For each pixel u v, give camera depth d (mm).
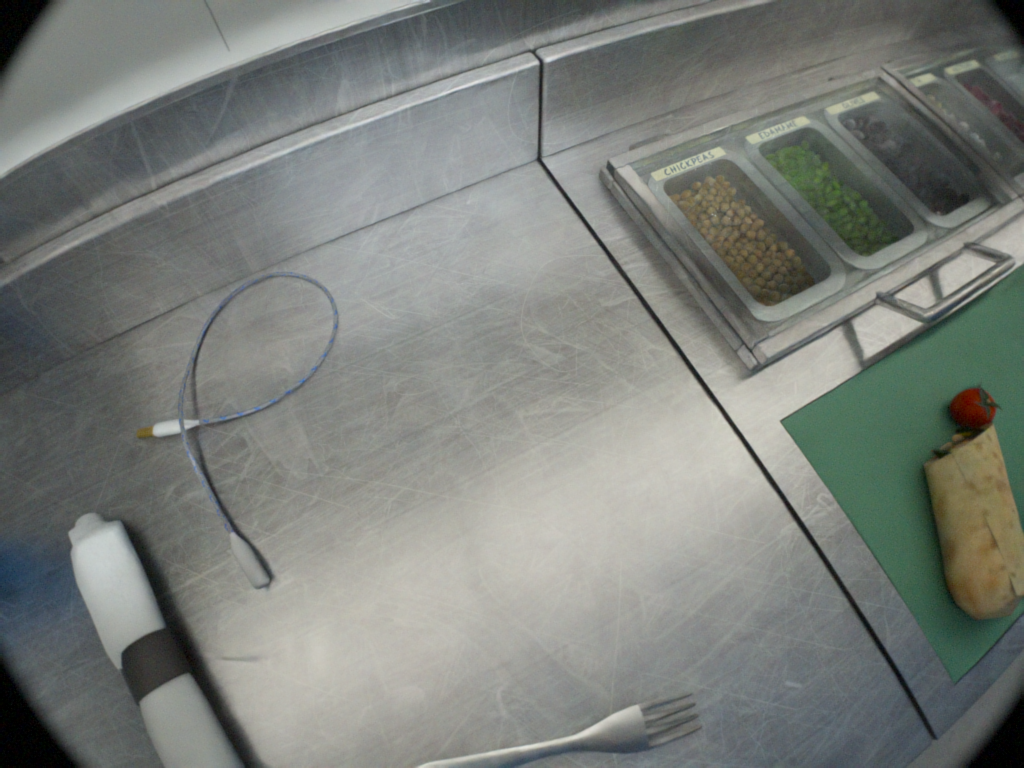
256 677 296
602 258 426
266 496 345
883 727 278
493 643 306
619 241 434
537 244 433
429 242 435
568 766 277
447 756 280
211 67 282
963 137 463
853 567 321
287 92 329
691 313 403
